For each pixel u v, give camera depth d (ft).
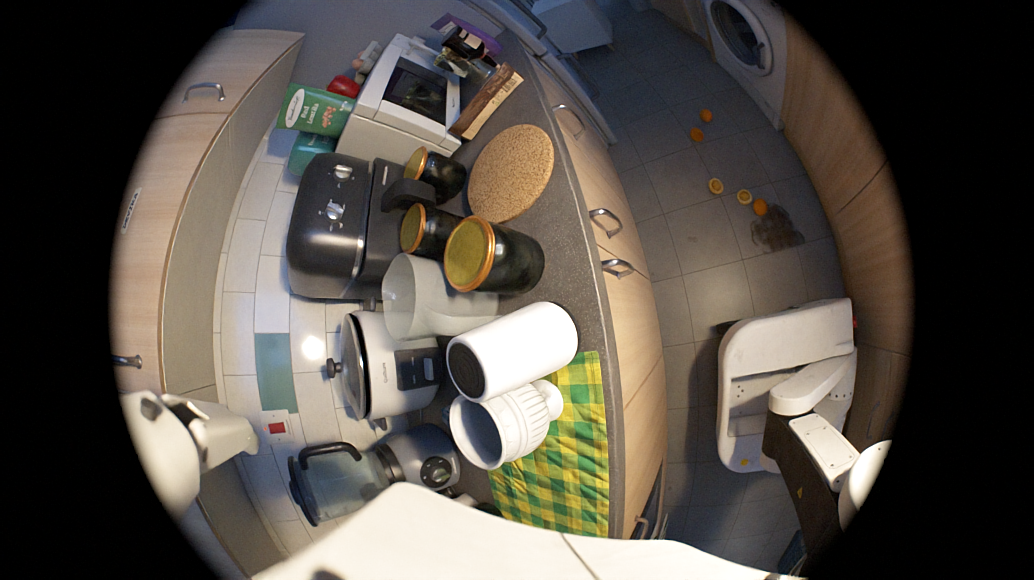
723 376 1.702
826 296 1.312
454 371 0.688
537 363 0.701
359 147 1.211
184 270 0.433
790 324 1.212
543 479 1.005
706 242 2.693
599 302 0.884
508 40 1.268
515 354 0.648
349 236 1.075
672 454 2.815
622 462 0.829
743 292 2.331
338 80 0.992
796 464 0.455
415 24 1.119
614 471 0.783
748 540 1.257
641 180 3.312
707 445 2.459
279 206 1.403
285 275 1.444
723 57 1.446
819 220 1.292
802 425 0.588
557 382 0.989
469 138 1.442
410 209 1.228
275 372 1.249
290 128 0.893
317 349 1.578
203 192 0.476
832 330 0.819
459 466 1.419
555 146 1.009
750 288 2.254
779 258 1.905
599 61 3.493
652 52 2.625
